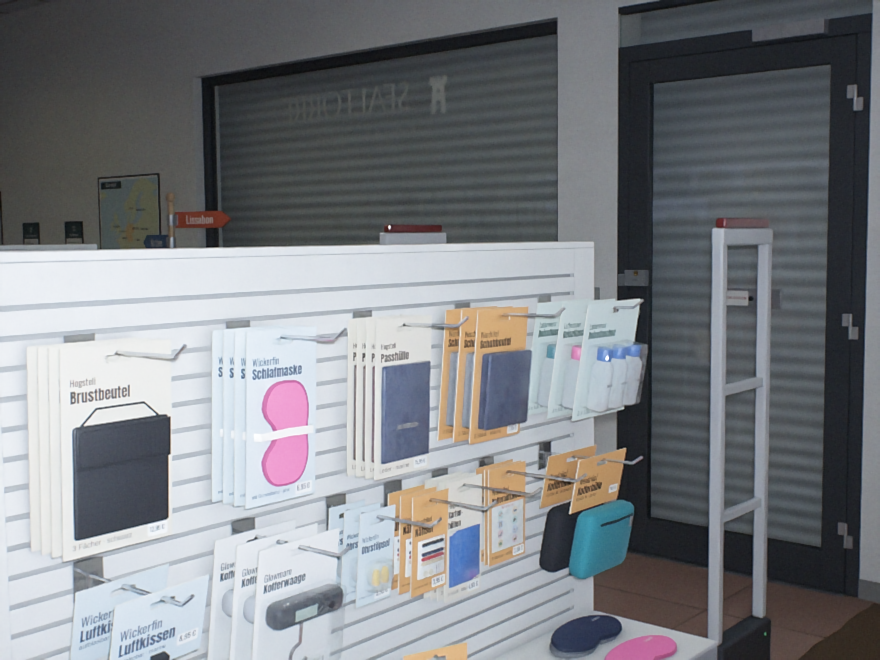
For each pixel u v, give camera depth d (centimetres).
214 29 682.4
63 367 116.0
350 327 154.7
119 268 129.5
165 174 725.6
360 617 163.6
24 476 121.6
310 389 142.1
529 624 197.1
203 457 140.1
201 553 142.1
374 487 164.6
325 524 157.2
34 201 834.6
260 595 134.5
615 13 498.4
